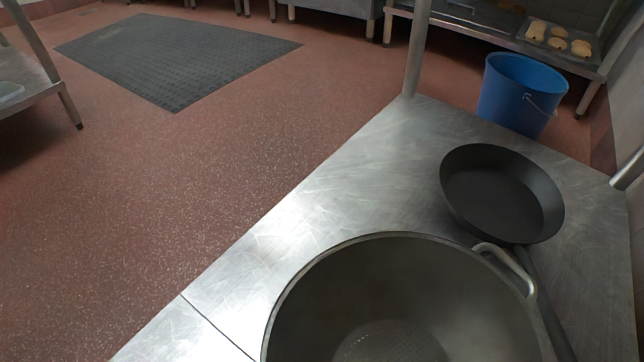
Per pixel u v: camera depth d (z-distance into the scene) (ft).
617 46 3.072
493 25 4.217
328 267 1.181
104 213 2.719
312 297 1.182
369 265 1.272
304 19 6.332
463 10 4.693
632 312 1.287
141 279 2.266
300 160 3.189
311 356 1.124
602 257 1.515
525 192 1.861
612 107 3.108
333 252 1.158
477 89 4.280
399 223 1.733
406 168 2.036
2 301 2.058
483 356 1.069
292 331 1.100
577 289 1.392
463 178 1.949
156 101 4.059
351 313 1.268
